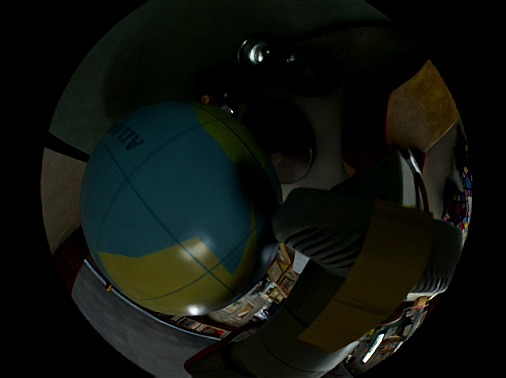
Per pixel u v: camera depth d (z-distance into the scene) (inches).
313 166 9.37
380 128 3.24
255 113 9.24
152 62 2.59
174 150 2.06
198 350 44.65
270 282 79.50
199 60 4.35
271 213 3.45
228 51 4.50
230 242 2.38
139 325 27.36
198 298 2.03
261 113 8.87
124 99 3.43
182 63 3.91
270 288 79.18
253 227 2.82
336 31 2.65
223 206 2.36
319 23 2.39
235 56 5.24
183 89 6.65
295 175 10.04
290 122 7.90
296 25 2.84
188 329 47.97
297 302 2.11
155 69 3.16
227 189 2.49
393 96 2.59
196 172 2.18
